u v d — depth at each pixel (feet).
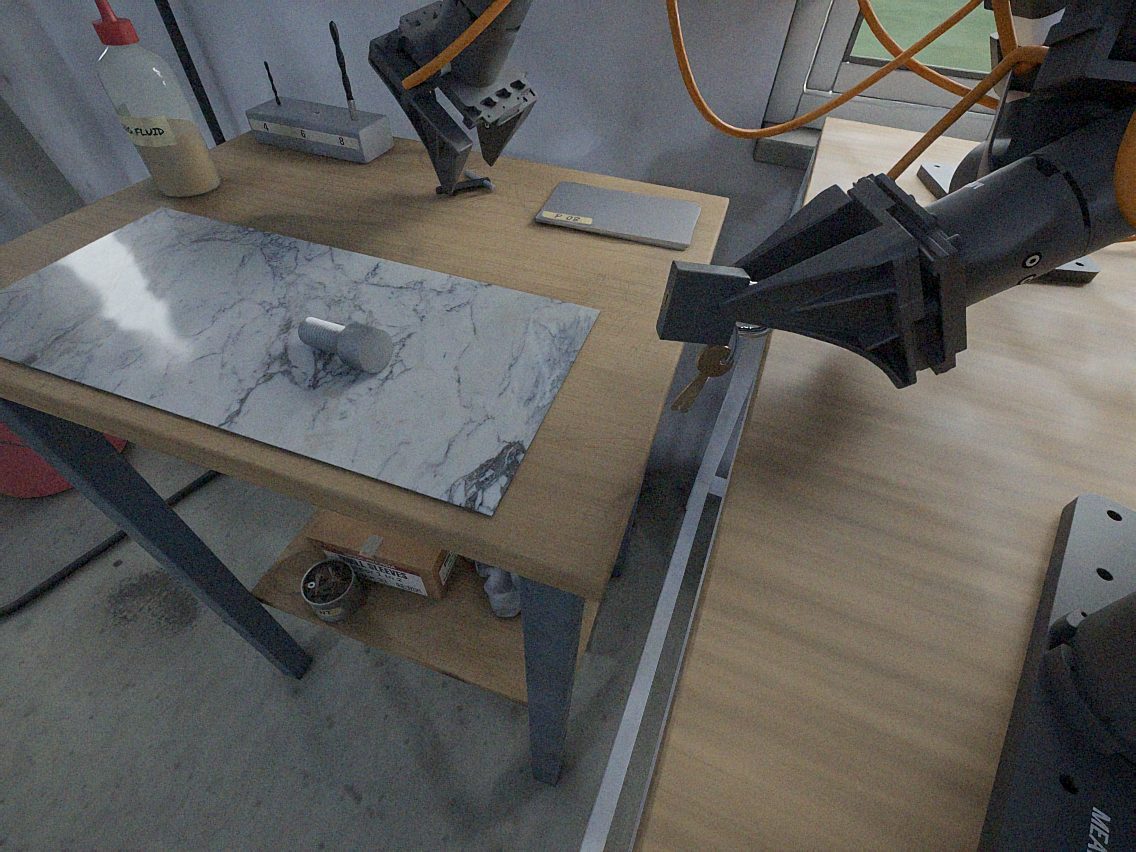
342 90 2.837
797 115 2.376
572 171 1.977
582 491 1.002
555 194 1.798
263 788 2.829
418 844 2.699
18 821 2.695
